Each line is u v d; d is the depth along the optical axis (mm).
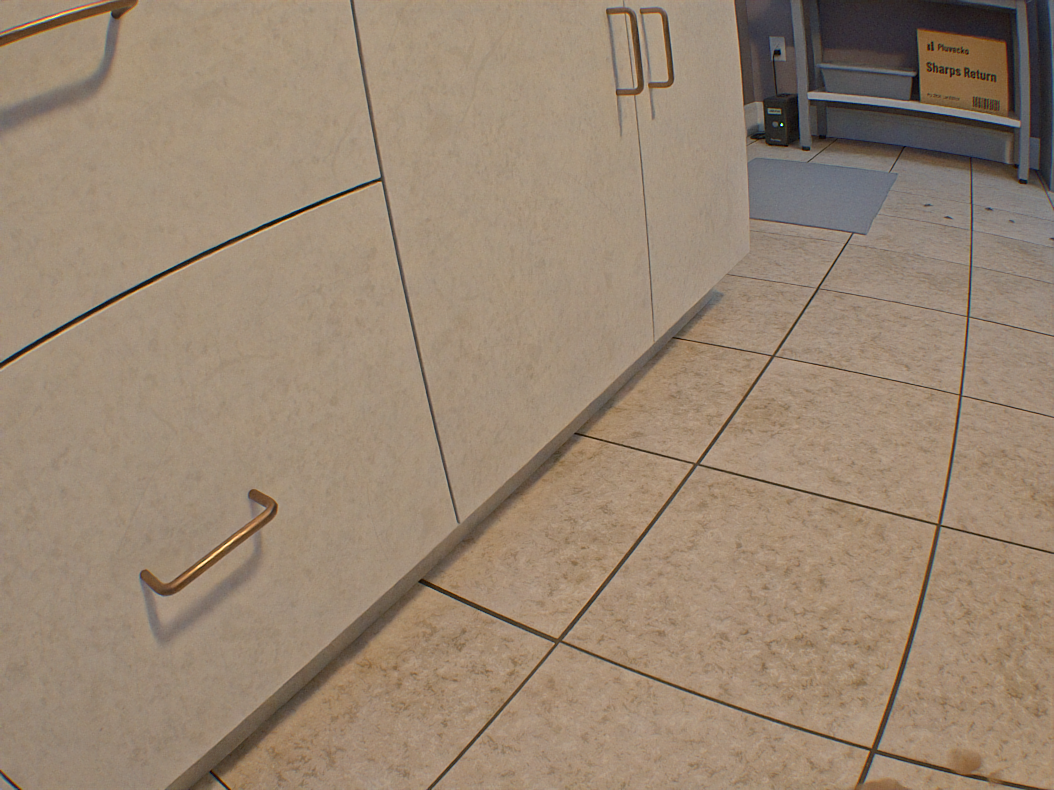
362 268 480
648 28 739
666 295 909
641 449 883
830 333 1089
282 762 528
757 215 1681
